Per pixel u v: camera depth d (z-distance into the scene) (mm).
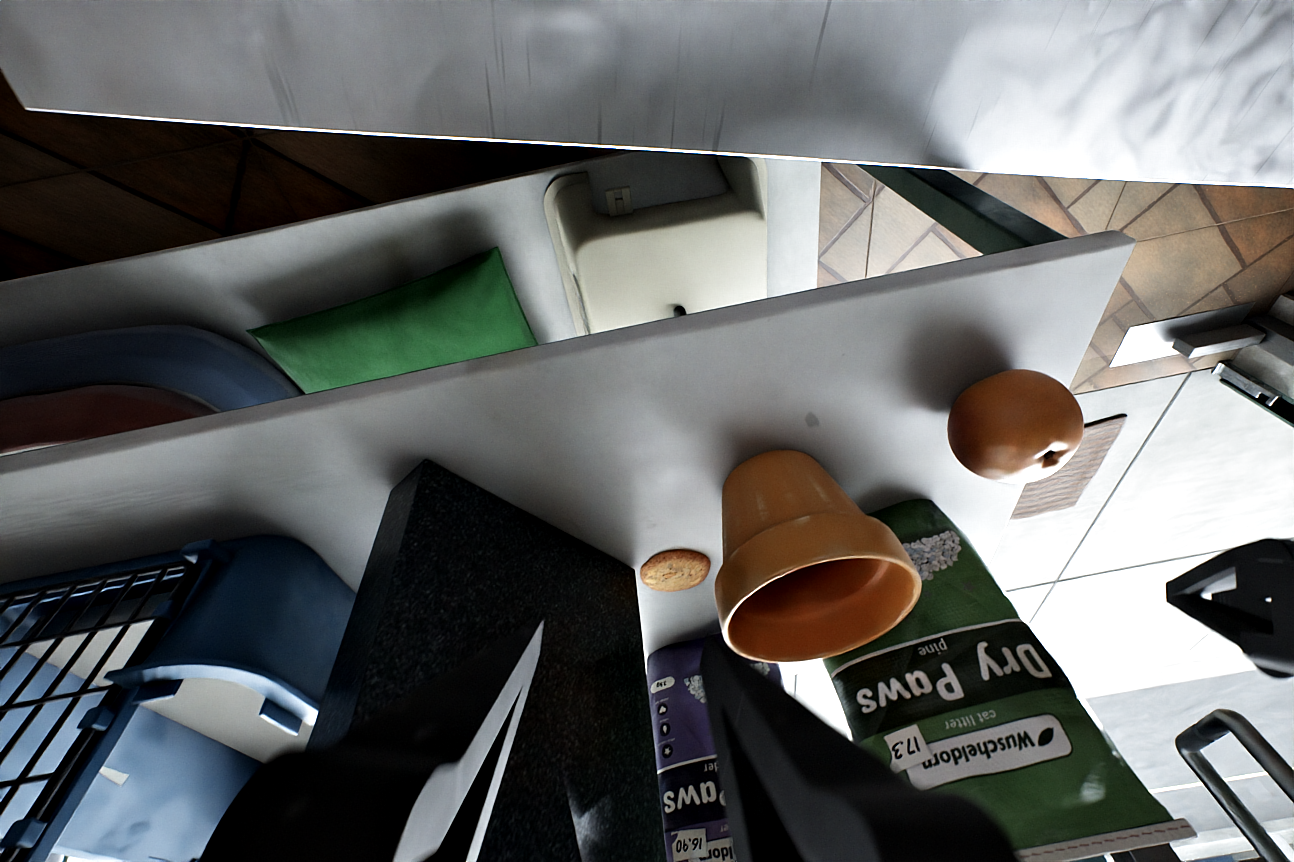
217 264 804
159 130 816
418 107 381
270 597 390
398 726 84
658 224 701
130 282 807
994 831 70
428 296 801
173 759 580
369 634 304
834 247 1075
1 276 928
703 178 806
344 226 790
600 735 377
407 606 322
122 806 532
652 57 378
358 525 447
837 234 1057
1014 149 450
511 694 108
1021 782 360
